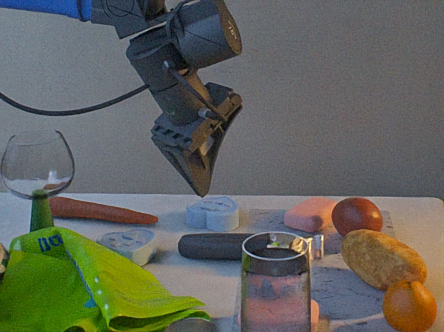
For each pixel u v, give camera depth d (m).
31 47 1.371
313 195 1.397
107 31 1.358
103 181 1.414
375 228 1.095
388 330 0.911
